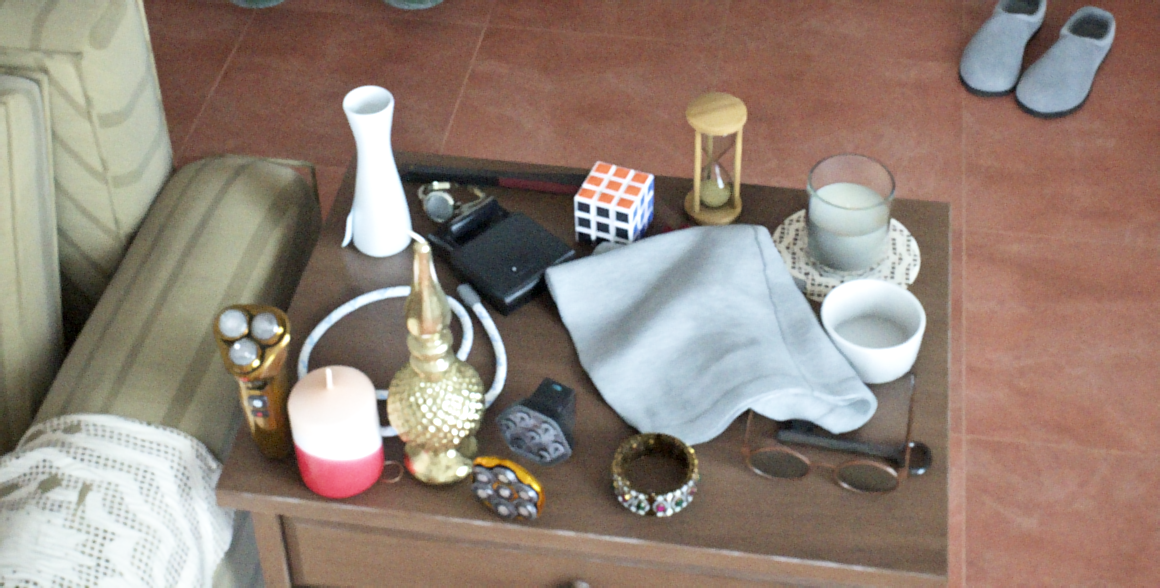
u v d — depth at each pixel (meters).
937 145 2.806
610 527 1.456
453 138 2.825
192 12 3.099
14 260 1.617
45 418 1.562
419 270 1.372
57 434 1.535
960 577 2.162
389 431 1.524
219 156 1.863
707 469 1.503
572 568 1.513
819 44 3.018
